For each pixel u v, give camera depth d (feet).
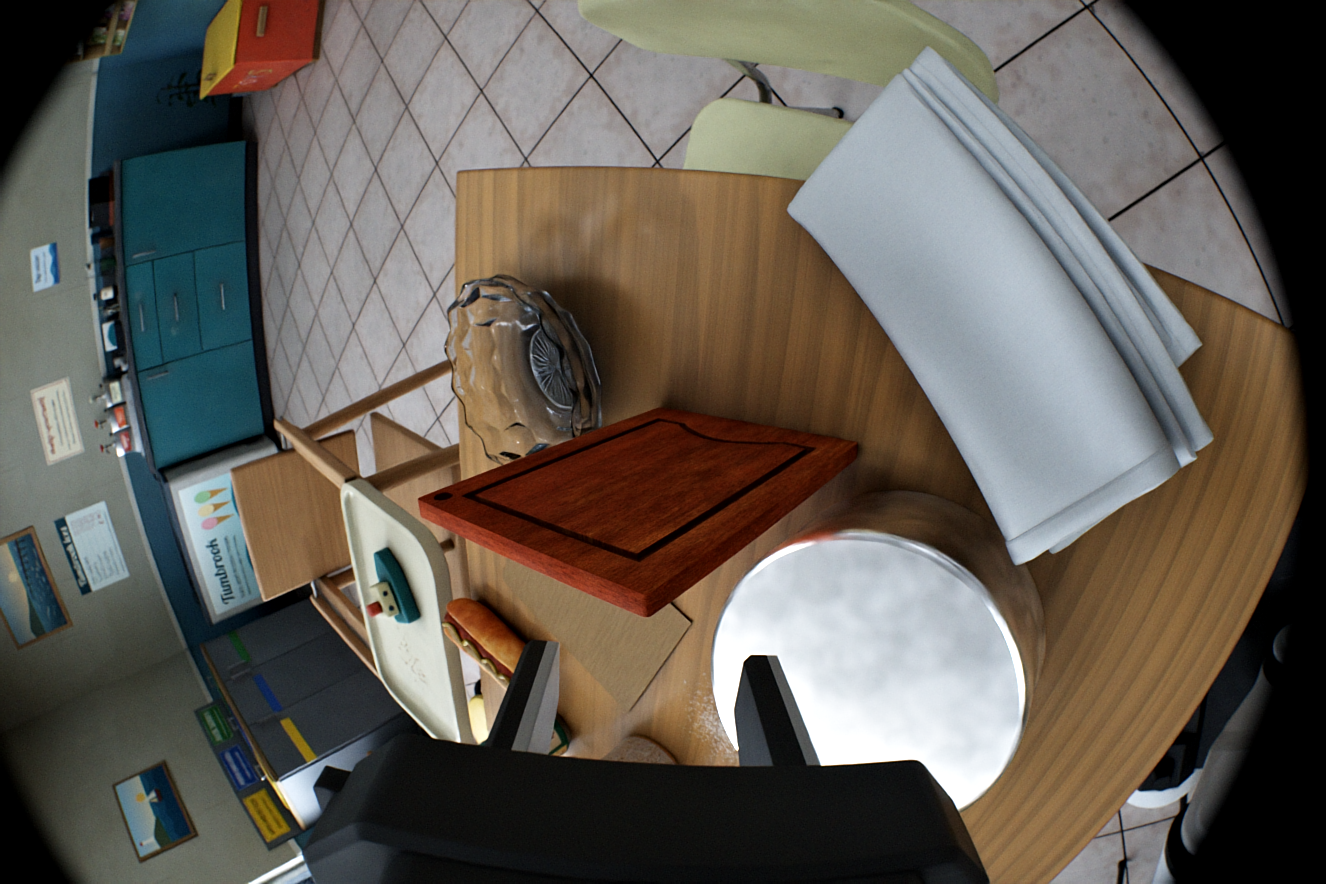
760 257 1.189
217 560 10.609
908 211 0.856
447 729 3.021
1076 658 0.939
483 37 4.630
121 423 9.224
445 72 5.101
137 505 10.520
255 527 3.434
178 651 12.115
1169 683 0.787
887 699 0.954
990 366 0.799
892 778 0.289
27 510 8.235
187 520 9.860
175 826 7.854
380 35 5.643
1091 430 0.674
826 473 1.062
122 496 10.195
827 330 1.145
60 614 9.209
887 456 1.137
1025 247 0.696
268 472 3.410
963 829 0.277
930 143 0.775
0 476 7.532
